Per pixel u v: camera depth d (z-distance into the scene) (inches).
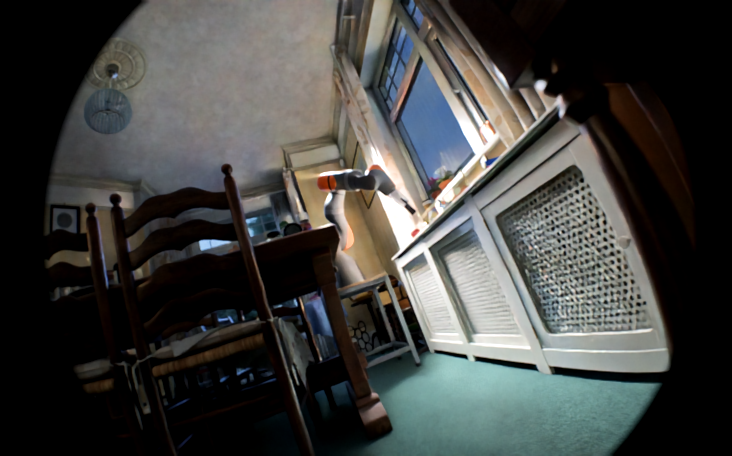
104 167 102.72
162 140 104.35
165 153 111.43
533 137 28.37
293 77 101.49
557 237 29.38
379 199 108.45
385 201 83.51
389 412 43.51
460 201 43.18
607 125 9.72
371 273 127.97
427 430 33.02
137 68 73.15
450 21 37.81
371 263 129.43
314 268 43.80
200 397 40.87
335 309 45.13
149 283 31.55
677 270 8.13
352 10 80.63
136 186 119.87
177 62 78.10
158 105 89.18
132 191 119.54
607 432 18.64
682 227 8.31
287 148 138.54
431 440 30.24
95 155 94.94
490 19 11.49
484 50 12.47
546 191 29.14
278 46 87.18
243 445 48.41
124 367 29.59
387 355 65.10
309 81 106.03
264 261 37.85
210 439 38.94
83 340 28.37
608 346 25.60
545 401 28.59
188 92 89.80
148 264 112.23
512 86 11.83
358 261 128.67
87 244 31.44
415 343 88.48
